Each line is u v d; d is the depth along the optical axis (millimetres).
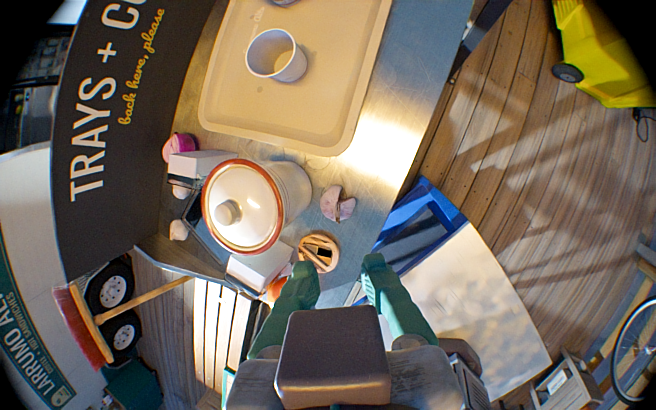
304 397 60
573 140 923
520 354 478
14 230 751
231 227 310
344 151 406
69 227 290
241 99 412
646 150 650
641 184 754
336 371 62
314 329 79
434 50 313
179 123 462
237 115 424
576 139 912
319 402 61
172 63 366
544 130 975
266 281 390
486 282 450
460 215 485
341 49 345
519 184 1118
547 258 1180
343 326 79
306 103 390
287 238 483
